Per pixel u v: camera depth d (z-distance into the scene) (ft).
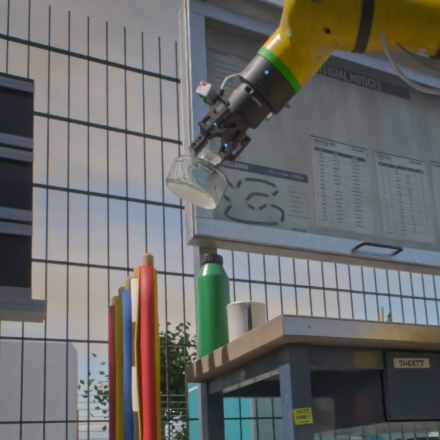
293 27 3.161
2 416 25.749
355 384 3.806
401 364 3.584
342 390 3.939
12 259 4.332
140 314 3.763
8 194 4.435
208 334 4.358
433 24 3.134
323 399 4.151
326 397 4.117
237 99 3.617
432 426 4.267
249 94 3.600
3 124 4.550
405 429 4.472
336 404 3.999
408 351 3.734
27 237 4.420
